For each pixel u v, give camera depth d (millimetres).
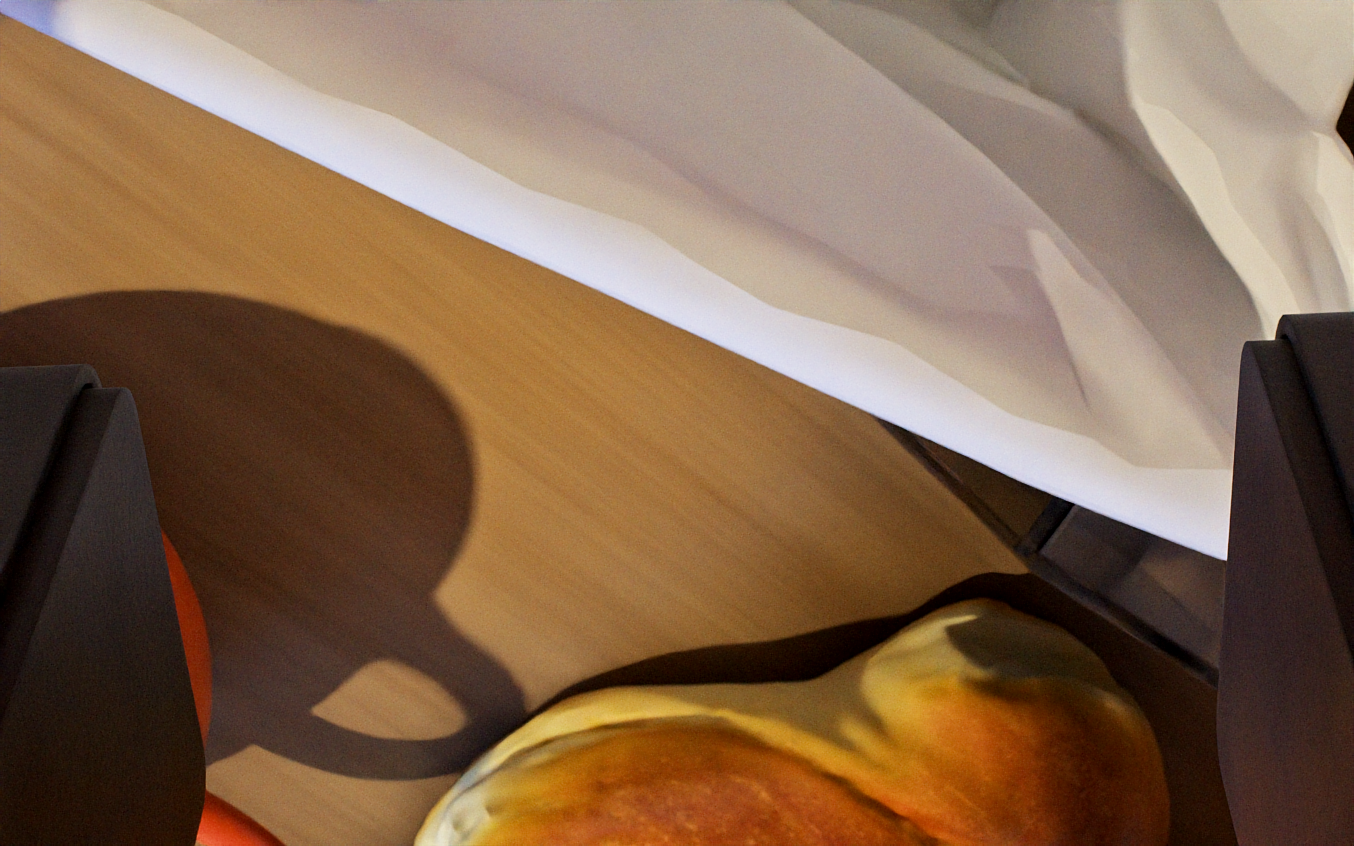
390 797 470
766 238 296
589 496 460
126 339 423
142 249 418
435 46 280
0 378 142
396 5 280
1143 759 483
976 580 492
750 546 474
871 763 457
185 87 267
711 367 458
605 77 298
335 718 461
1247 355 142
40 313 417
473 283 438
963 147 332
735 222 294
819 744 456
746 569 476
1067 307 320
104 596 138
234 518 441
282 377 434
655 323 452
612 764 453
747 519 472
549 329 446
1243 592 146
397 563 453
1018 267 320
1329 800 124
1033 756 464
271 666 453
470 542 456
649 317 451
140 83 408
